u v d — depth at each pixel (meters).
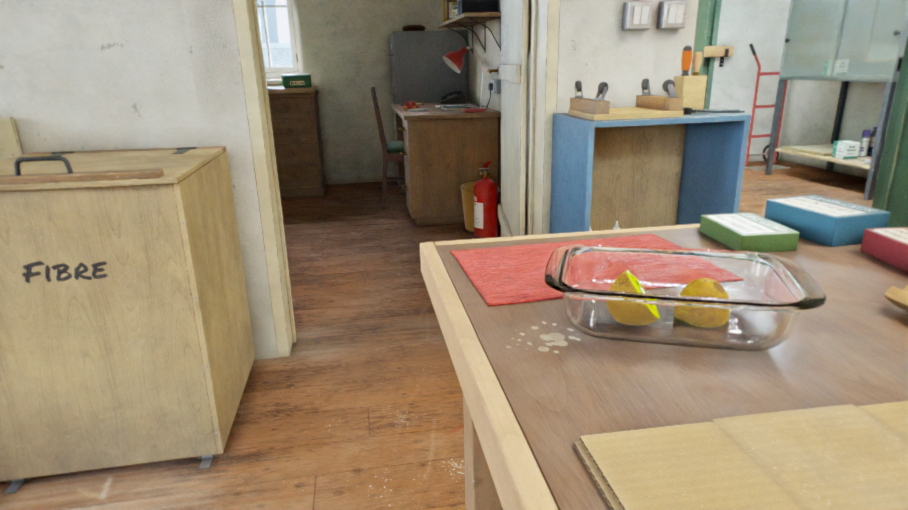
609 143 2.272
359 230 4.096
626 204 2.358
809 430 0.401
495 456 0.419
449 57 3.872
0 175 1.429
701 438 0.394
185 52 1.961
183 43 1.953
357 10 5.314
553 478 0.370
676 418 0.429
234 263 2.028
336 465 1.692
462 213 4.182
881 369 0.491
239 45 1.980
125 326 1.559
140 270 1.523
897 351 0.520
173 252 1.522
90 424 1.622
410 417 1.910
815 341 0.540
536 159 2.349
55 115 1.958
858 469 0.364
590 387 0.472
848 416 0.416
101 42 1.917
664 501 0.339
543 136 2.242
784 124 6.289
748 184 5.234
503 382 0.482
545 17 2.129
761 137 5.957
